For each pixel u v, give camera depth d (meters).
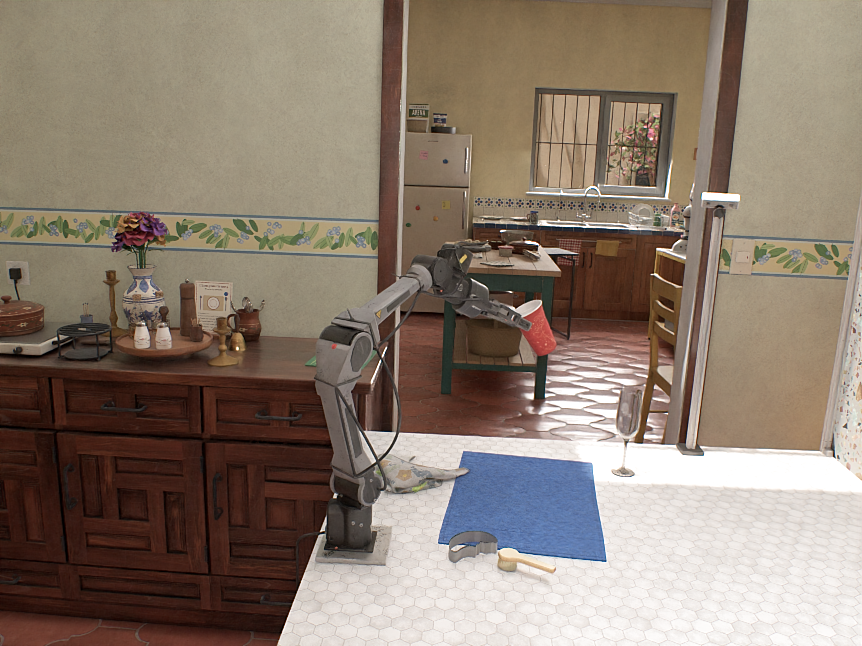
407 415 4.346
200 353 2.281
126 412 2.124
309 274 2.490
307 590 1.286
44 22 2.342
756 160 2.337
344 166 2.404
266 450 2.129
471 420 4.302
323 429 2.106
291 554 2.199
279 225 2.456
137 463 2.156
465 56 7.130
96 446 2.153
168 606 2.292
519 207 7.422
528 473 1.795
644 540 1.499
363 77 2.338
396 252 2.445
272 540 2.194
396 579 1.331
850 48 2.247
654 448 1.988
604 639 1.180
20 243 2.511
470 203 7.447
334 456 1.375
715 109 2.309
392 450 1.914
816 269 2.405
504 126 7.262
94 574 2.252
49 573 2.267
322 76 2.343
